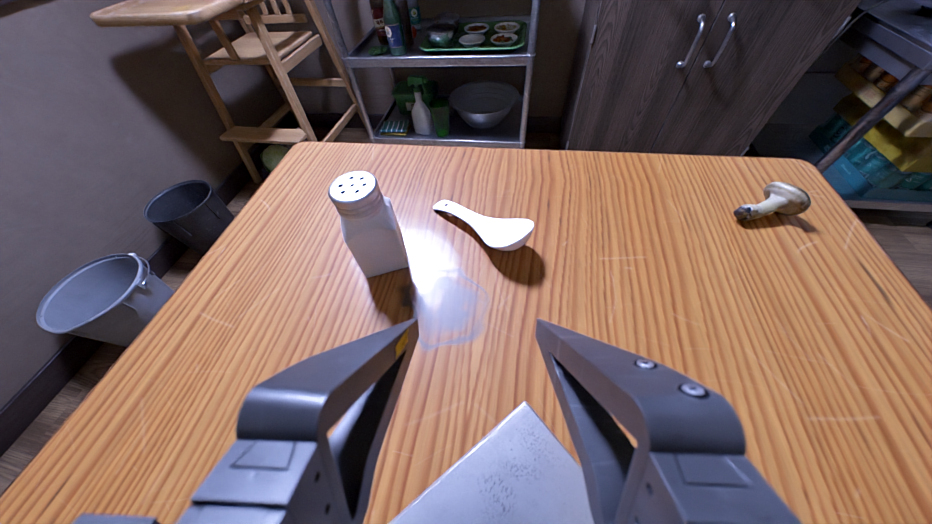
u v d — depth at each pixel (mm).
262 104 1703
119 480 213
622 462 89
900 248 1093
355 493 89
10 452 915
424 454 208
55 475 219
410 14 1247
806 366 223
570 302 269
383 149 437
